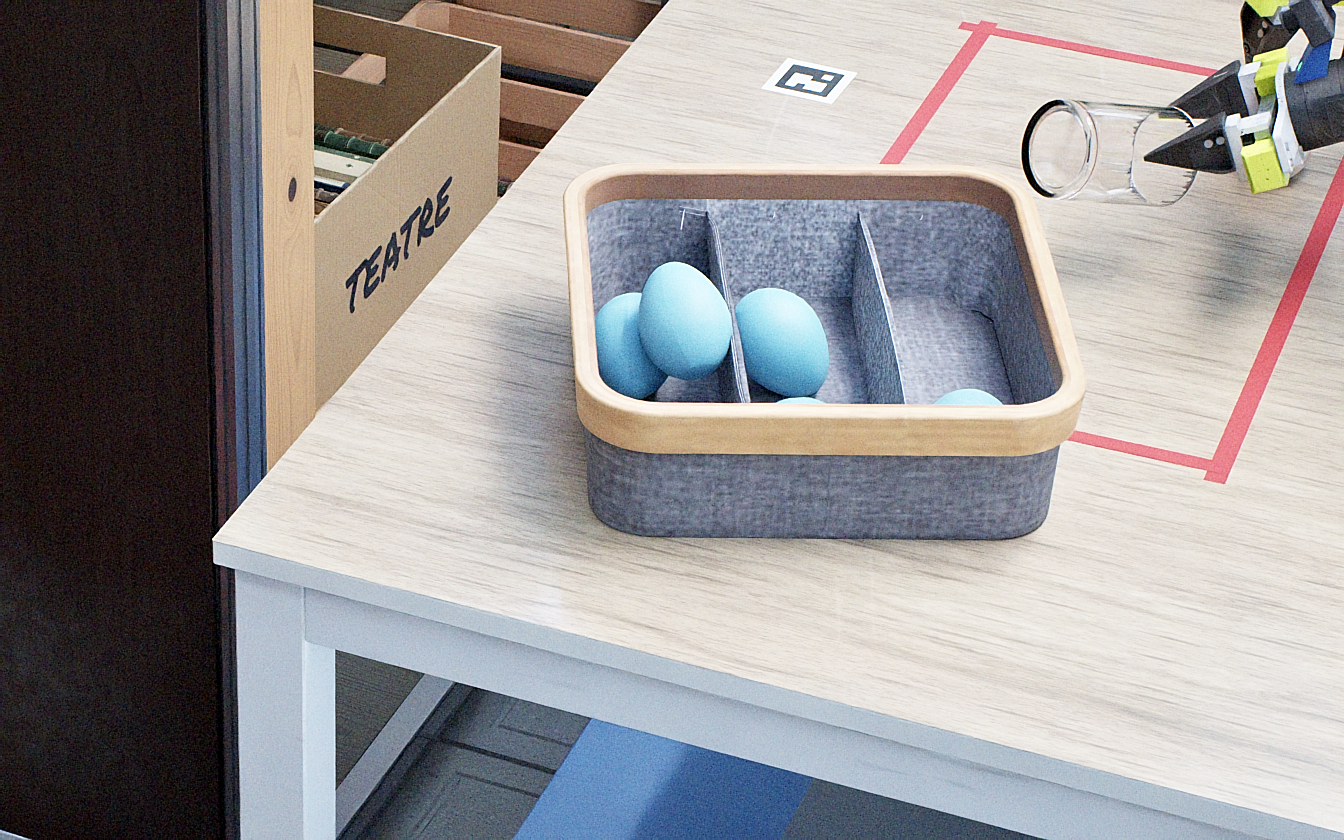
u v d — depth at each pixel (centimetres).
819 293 242.1
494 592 214.9
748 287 242.1
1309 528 219.6
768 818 277.4
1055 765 201.2
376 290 331.4
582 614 212.9
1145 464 225.7
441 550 218.6
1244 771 199.7
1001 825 206.3
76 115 259.3
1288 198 254.0
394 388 234.2
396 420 231.0
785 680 207.3
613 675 213.0
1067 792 203.1
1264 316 240.6
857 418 212.5
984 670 207.8
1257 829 197.5
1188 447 227.3
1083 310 241.5
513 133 412.7
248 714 227.8
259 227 259.9
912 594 214.2
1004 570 216.2
